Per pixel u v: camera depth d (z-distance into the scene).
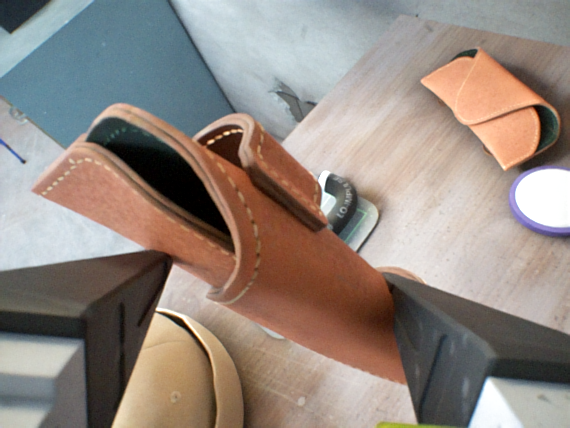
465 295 0.348
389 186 0.431
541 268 0.339
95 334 0.063
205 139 0.107
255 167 0.078
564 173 0.362
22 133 2.364
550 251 0.344
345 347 0.112
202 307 0.427
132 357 0.085
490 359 0.064
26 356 0.054
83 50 1.200
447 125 0.448
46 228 1.824
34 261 1.732
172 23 1.360
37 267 0.079
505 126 0.391
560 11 0.525
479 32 0.508
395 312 0.109
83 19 1.161
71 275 0.076
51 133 1.244
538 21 0.555
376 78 0.524
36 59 1.124
